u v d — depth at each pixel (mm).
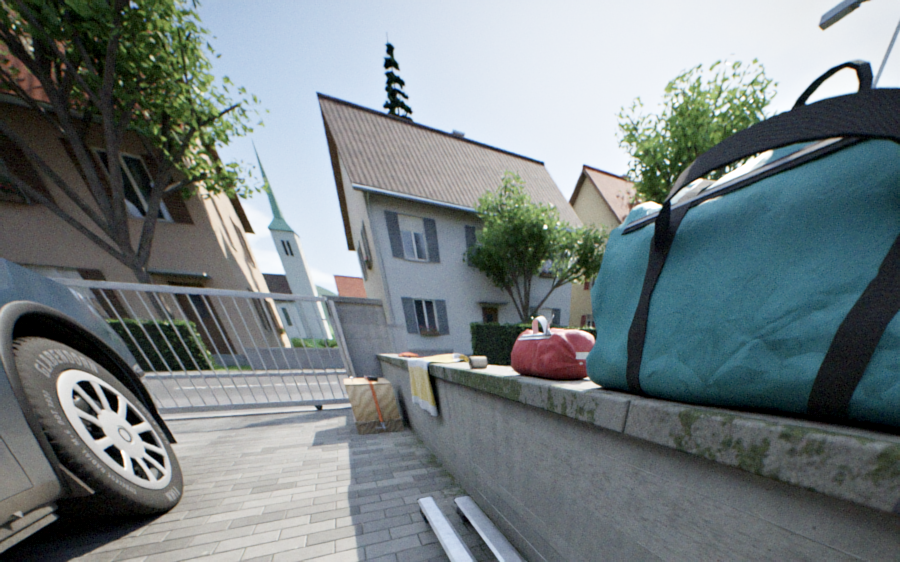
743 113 12241
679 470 405
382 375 3521
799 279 250
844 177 223
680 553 442
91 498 1017
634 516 505
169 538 1105
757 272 267
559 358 617
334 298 2974
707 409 351
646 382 402
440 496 1438
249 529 1165
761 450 291
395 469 1755
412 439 2336
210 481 1574
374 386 2348
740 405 339
